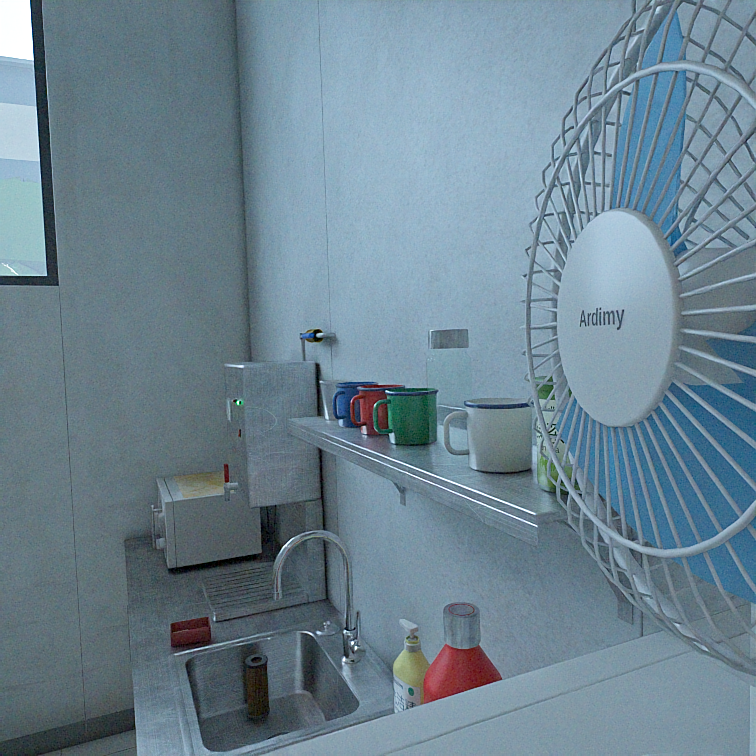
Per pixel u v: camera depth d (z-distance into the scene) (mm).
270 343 2483
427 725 401
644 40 203
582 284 232
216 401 2791
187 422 2741
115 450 2622
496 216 1004
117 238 2597
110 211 2582
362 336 1568
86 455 2576
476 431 763
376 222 1449
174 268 2696
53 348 2512
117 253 2599
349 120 1573
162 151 2659
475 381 1088
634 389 202
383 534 1509
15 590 2485
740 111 613
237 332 2820
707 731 386
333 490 1845
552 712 411
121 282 2609
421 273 1254
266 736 1527
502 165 981
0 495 2452
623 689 435
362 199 1521
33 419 2491
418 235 1258
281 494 1871
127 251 2615
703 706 412
